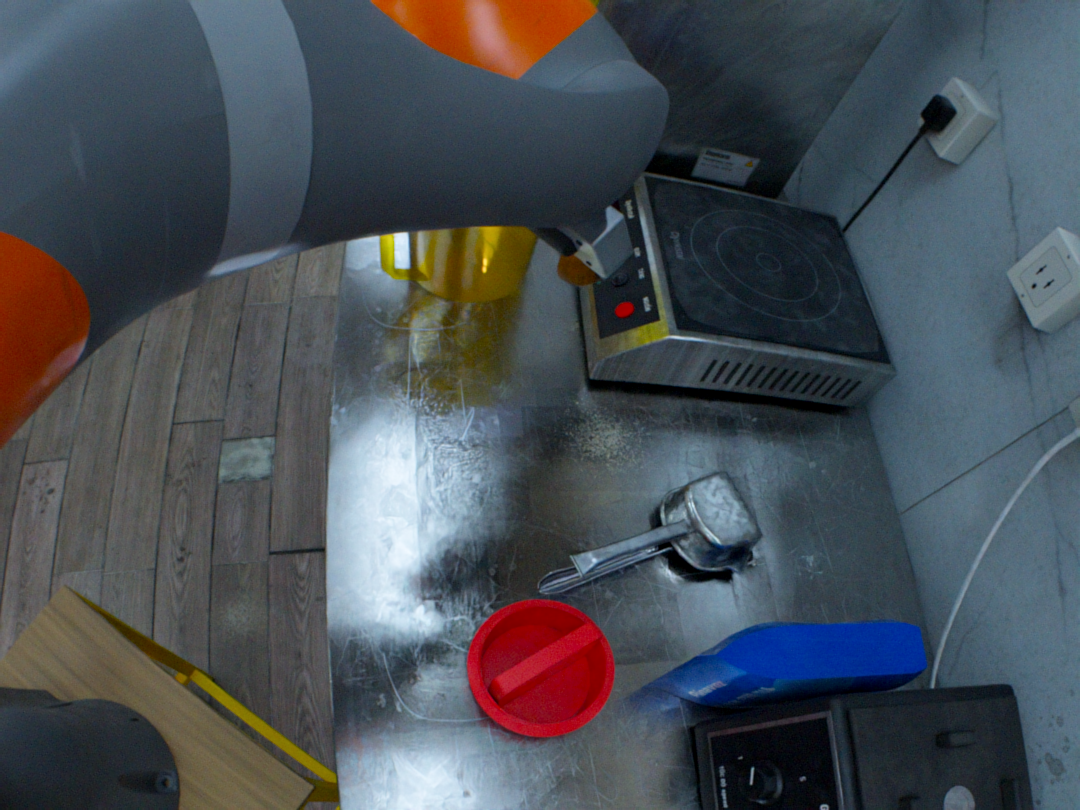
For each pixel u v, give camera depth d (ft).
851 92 2.531
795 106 2.158
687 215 2.373
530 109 0.685
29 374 0.400
